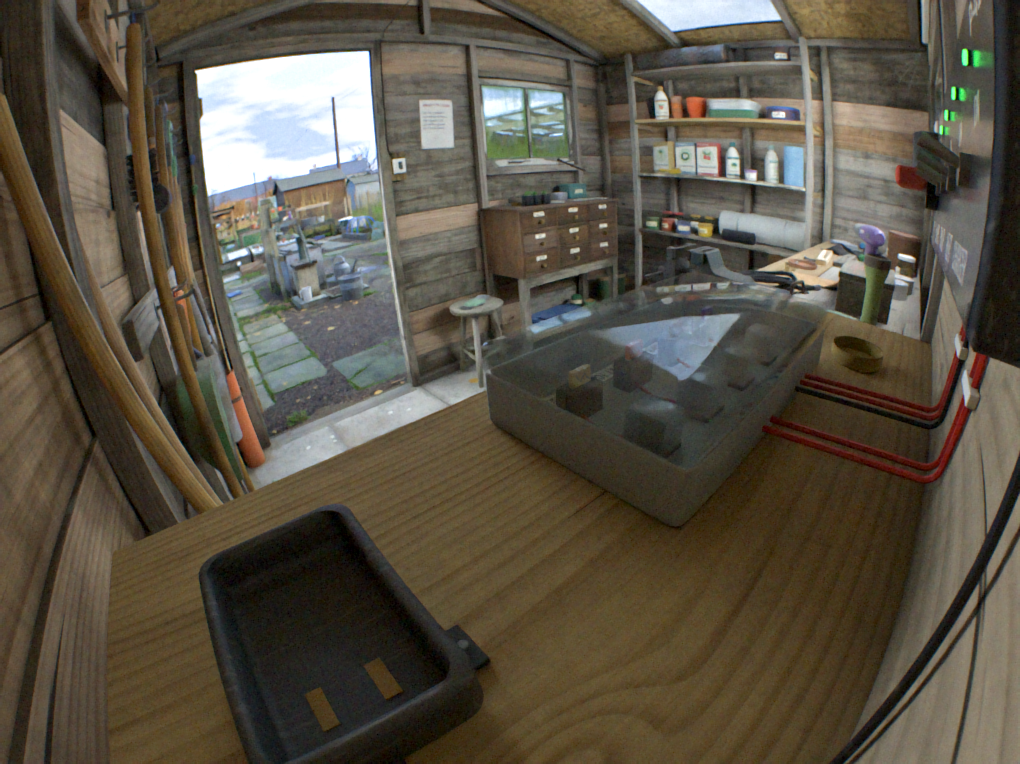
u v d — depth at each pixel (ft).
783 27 5.087
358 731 0.333
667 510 0.714
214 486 2.943
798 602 0.526
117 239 1.935
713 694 0.429
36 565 0.473
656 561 0.664
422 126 6.966
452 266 8.402
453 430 1.080
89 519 0.783
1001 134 0.167
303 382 9.122
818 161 6.188
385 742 0.338
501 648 0.544
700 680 0.453
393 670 0.478
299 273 14.925
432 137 7.171
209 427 2.045
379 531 0.773
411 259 7.799
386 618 0.559
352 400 8.227
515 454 0.975
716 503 0.766
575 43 7.860
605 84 9.108
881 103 4.701
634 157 8.369
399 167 6.750
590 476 0.853
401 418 7.486
